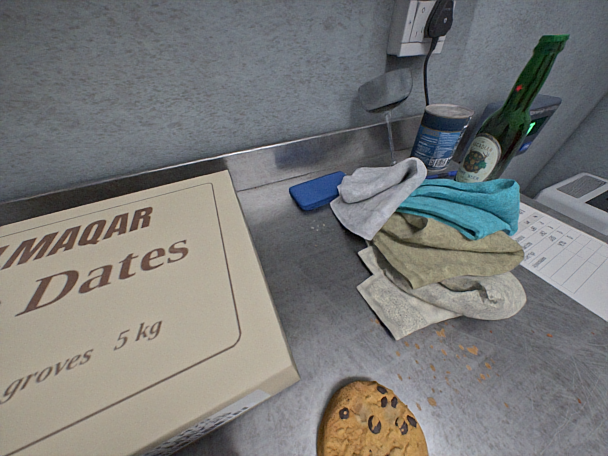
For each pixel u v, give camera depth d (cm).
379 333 20.6
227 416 13.3
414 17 31.1
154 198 25.4
